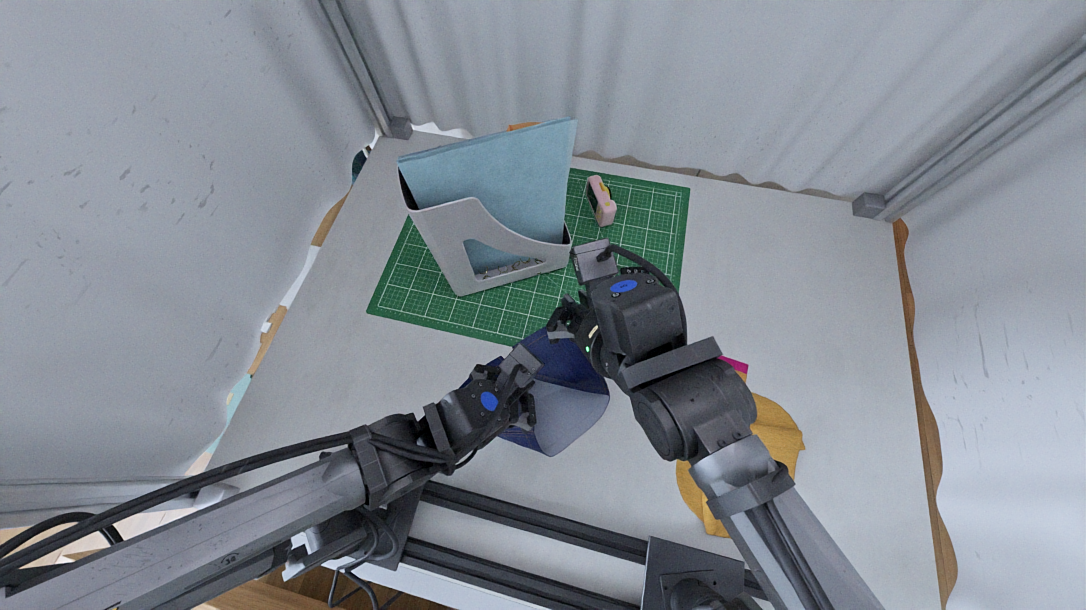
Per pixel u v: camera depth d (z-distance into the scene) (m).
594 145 0.900
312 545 0.456
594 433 0.669
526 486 0.640
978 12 0.525
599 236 0.819
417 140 0.945
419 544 0.587
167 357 0.583
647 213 0.838
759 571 0.237
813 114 0.698
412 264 0.807
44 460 0.472
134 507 0.267
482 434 0.390
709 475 0.258
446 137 0.946
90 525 0.257
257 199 0.683
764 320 0.739
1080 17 0.503
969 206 0.674
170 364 0.592
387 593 1.220
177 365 0.603
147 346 0.550
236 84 0.601
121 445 0.544
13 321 0.416
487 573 0.569
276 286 0.763
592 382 0.676
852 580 0.218
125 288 0.509
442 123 0.933
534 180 0.579
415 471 0.371
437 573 0.572
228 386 0.710
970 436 0.602
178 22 0.511
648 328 0.306
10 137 0.388
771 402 0.678
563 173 0.584
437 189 0.537
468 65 0.772
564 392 0.696
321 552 0.435
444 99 0.879
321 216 0.856
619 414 0.680
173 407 0.599
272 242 0.723
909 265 0.766
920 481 0.625
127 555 0.266
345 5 0.706
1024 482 0.518
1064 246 0.527
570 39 0.687
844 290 0.758
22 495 0.409
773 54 0.629
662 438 0.283
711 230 0.820
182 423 0.612
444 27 0.721
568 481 0.641
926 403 1.389
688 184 0.868
